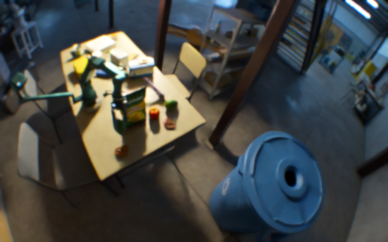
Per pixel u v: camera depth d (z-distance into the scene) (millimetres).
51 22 3119
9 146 1206
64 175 948
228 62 2197
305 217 754
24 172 584
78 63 1130
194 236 1320
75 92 1049
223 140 2011
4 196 880
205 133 2014
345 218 1625
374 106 3451
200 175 1697
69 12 3617
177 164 1714
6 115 1386
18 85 457
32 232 850
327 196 1817
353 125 3208
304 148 1055
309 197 838
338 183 1993
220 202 1239
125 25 3299
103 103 1053
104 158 845
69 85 1073
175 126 1076
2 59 1461
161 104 1155
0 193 860
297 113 2701
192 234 1329
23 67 1538
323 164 2151
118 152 888
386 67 3451
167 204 1453
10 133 1293
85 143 861
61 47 2461
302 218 749
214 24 4266
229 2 7092
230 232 1398
